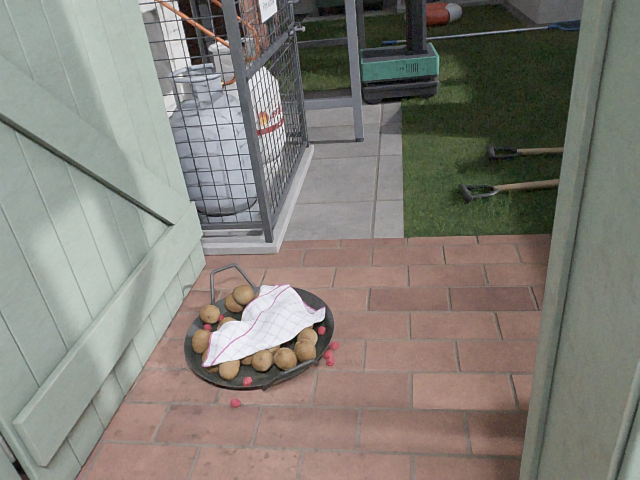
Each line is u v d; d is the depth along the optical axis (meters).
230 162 1.751
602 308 0.434
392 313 1.444
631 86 0.368
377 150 2.478
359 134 2.570
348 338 1.379
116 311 1.202
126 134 1.285
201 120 1.691
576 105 0.454
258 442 1.126
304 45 3.835
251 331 1.357
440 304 1.455
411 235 1.786
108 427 1.207
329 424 1.147
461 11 5.006
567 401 0.538
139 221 1.341
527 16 4.892
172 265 1.472
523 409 1.125
